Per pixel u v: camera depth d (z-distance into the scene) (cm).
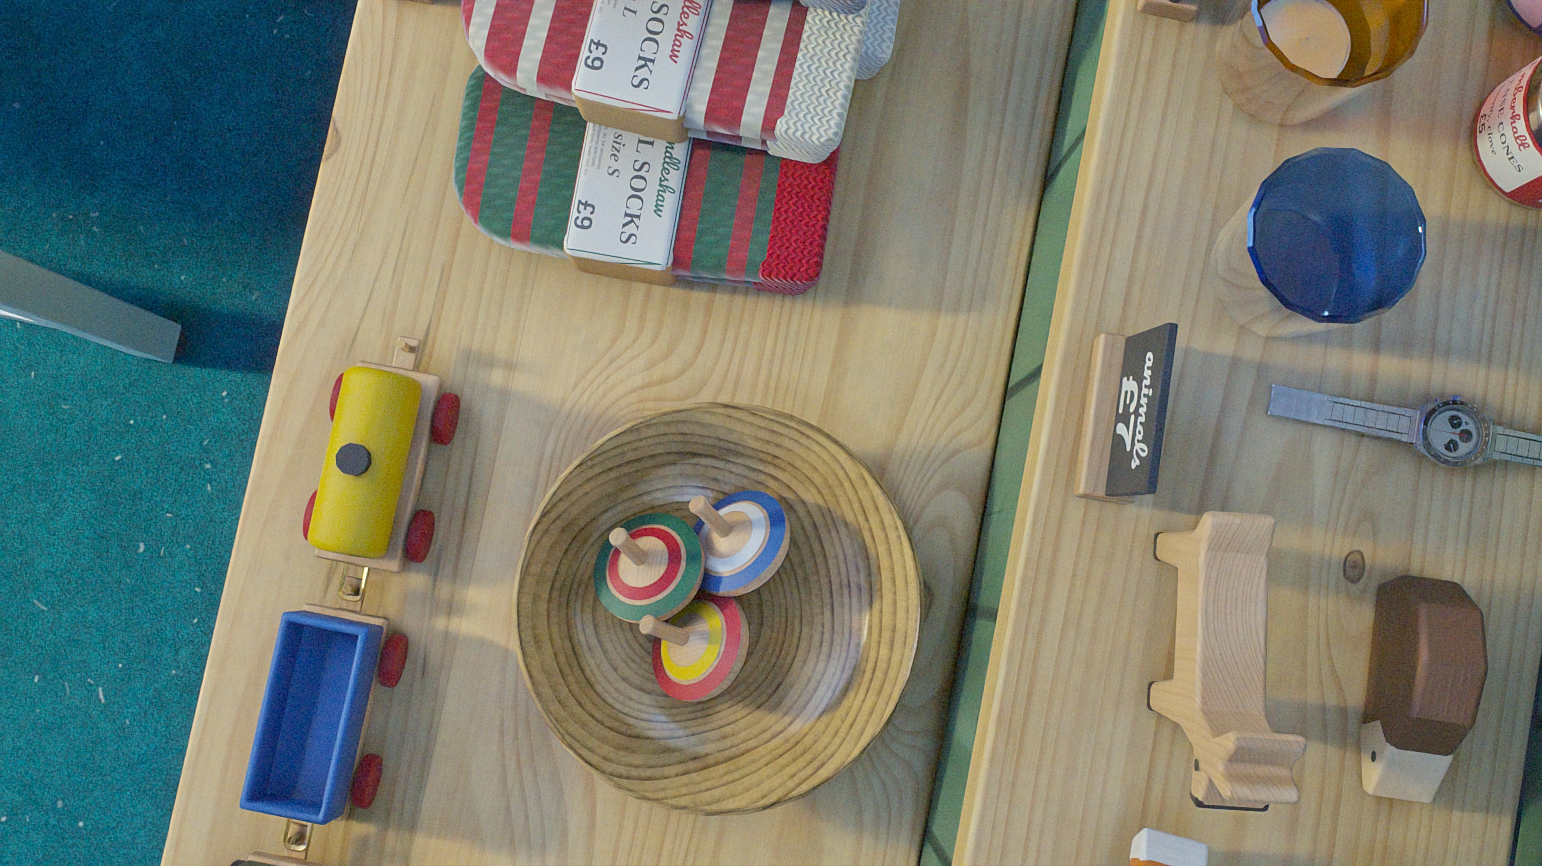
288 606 67.9
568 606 66.2
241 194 150.8
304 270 69.3
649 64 61.8
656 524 65.7
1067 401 56.8
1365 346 57.0
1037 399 59.4
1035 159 69.9
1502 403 56.8
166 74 151.9
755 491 66.4
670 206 65.4
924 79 70.2
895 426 68.7
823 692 66.3
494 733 67.4
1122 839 55.4
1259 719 49.0
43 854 145.1
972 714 60.2
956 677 66.9
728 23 62.2
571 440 68.6
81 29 152.3
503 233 65.7
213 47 152.2
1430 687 51.4
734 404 64.2
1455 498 56.5
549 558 64.8
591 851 67.0
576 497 64.8
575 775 67.3
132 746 146.0
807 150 63.2
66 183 150.9
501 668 67.7
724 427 65.2
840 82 61.9
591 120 64.8
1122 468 53.7
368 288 69.2
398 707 67.5
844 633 66.7
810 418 68.8
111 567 147.5
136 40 152.2
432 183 69.6
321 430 68.6
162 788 145.7
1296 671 55.9
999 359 69.0
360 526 62.8
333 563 68.1
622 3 62.0
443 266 69.3
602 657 66.5
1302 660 56.0
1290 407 56.5
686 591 63.7
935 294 69.3
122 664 146.7
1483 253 57.3
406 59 70.2
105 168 151.0
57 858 145.0
